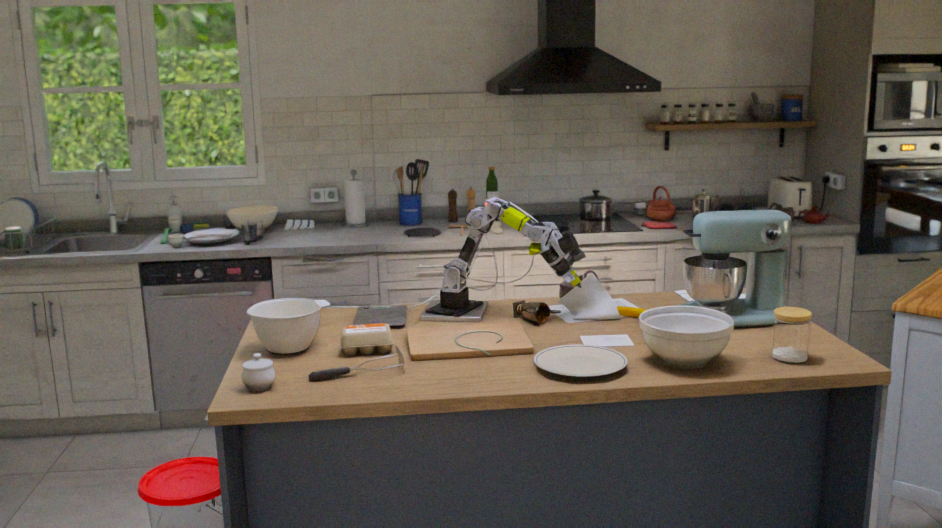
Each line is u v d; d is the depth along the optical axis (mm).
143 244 4189
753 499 2715
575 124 4715
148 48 4400
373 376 2412
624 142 4766
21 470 3885
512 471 2603
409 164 4464
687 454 2654
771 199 4678
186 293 4096
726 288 2753
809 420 2674
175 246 4108
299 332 2560
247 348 2664
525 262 4243
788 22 4724
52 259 3974
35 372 4109
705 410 2627
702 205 4425
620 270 4297
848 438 2562
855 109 4357
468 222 2877
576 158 4757
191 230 4381
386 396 2268
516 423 2570
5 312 4031
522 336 2660
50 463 3951
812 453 2701
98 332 4099
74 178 4502
